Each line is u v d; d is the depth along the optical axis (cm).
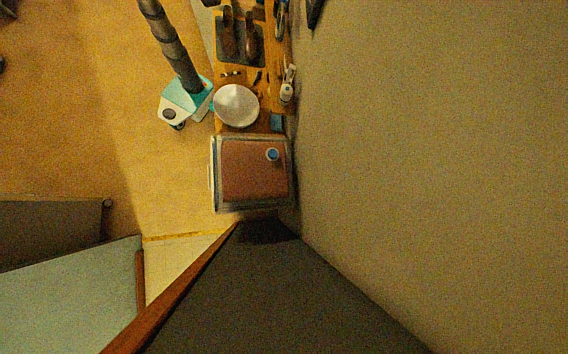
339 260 38.4
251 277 39.5
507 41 10.8
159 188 129.5
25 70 108.1
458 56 13.7
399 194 21.0
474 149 13.2
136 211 123.1
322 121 43.2
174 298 29.9
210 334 22.5
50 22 114.7
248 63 85.7
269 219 148.0
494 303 12.3
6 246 64.6
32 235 73.2
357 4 26.1
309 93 51.3
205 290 34.6
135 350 19.2
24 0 110.6
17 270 55.4
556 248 9.4
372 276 27.0
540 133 9.8
